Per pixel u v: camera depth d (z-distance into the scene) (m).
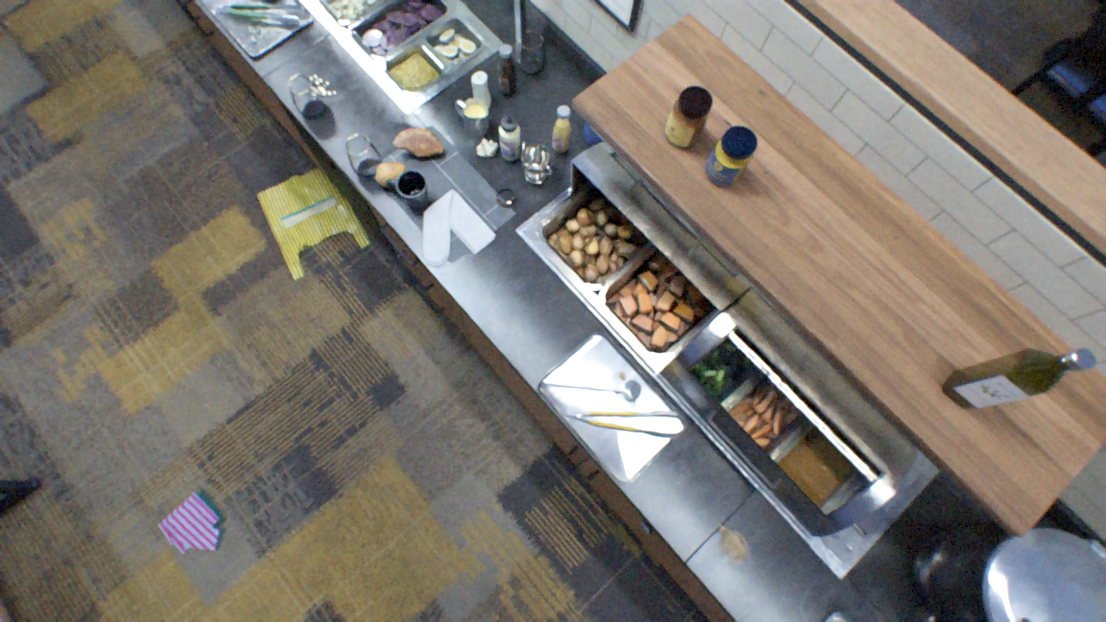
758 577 1.476
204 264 2.642
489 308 1.664
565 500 2.381
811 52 1.192
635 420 1.578
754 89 1.324
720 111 1.306
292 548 2.312
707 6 1.327
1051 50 3.027
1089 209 1.000
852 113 1.210
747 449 1.479
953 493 1.544
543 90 1.875
